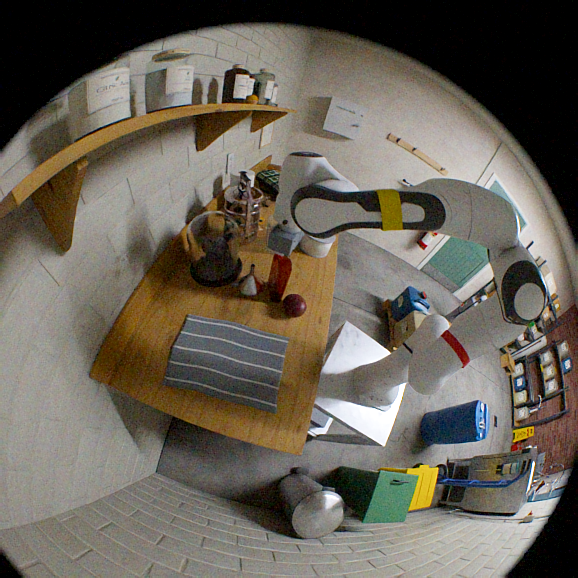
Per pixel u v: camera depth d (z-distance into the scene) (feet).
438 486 4.186
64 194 0.380
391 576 1.078
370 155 4.213
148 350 1.891
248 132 2.221
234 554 1.685
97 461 1.651
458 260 6.137
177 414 1.717
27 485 0.537
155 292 2.143
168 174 1.400
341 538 2.527
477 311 0.837
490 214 0.347
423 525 2.646
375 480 2.736
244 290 2.234
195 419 1.726
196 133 1.286
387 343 5.682
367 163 4.573
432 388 1.182
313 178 0.944
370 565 1.482
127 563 0.817
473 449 4.775
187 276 2.274
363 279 6.706
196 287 2.229
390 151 3.691
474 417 2.968
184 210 2.043
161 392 1.766
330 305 2.377
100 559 0.654
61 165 0.185
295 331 2.178
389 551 1.800
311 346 2.139
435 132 1.904
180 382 1.811
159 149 1.051
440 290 7.676
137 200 1.245
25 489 0.496
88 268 1.095
